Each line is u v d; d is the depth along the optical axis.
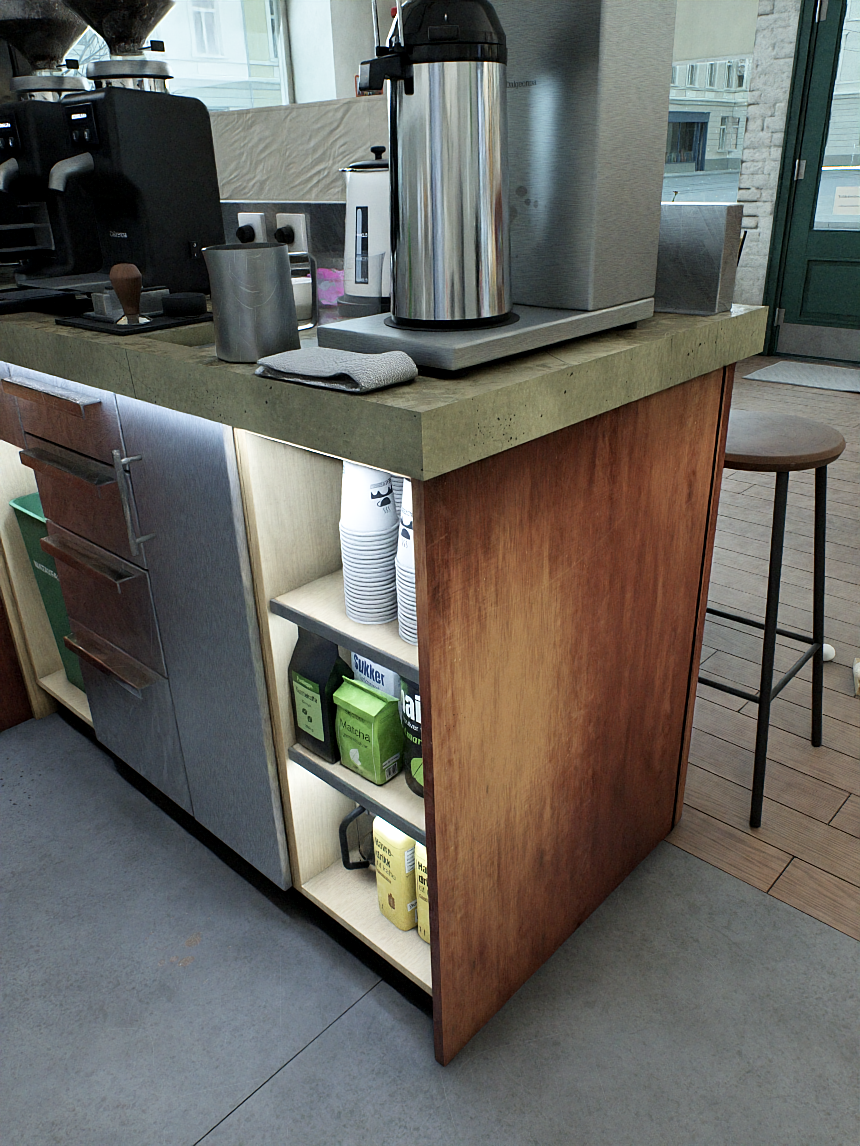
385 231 1.307
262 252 1.030
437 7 0.897
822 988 1.396
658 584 1.378
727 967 1.437
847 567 2.787
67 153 1.523
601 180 1.040
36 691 2.132
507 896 1.294
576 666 1.254
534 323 1.039
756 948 1.470
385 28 6.714
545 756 1.260
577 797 1.376
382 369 0.918
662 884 1.605
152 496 1.330
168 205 1.495
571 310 1.118
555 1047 1.318
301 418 0.975
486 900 1.250
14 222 1.904
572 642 1.226
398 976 1.426
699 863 1.649
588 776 1.384
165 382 1.152
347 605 1.185
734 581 2.723
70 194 1.658
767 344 5.625
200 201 1.533
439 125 0.932
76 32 1.619
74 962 1.489
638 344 1.106
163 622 1.454
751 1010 1.364
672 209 1.286
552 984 1.419
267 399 1.008
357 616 1.171
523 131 1.079
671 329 1.193
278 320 1.068
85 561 1.527
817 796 1.810
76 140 1.465
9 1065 1.321
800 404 4.576
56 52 1.623
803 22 4.897
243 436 1.139
